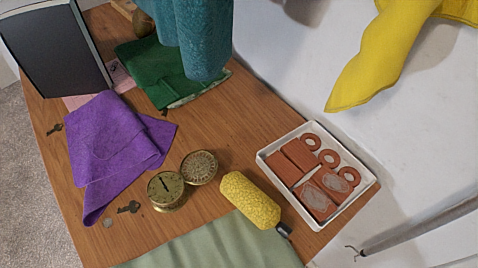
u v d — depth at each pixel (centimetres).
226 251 37.0
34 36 40.1
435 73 29.5
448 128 31.6
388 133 40.4
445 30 25.9
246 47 60.0
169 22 33.3
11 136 134.0
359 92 25.0
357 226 61.7
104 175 42.9
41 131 48.2
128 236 38.0
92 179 41.9
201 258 36.2
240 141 49.5
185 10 22.9
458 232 37.7
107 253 36.3
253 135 50.6
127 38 67.4
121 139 46.8
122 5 77.1
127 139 46.8
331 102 28.5
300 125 52.7
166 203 38.0
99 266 35.1
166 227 39.3
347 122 46.7
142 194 42.1
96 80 51.3
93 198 40.0
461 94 28.0
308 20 41.4
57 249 102.0
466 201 28.7
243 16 54.6
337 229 40.6
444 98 30.1
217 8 28.6
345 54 39.2
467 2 21.0
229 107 54.5
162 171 41.0
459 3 21.8
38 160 126.5
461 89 27.7
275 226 37.6
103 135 46.9
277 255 37.0
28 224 106.6
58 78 49.0
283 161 45.1
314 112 52.7
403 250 51.7
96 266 35.0
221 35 31.4
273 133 51.1
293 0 41.5
